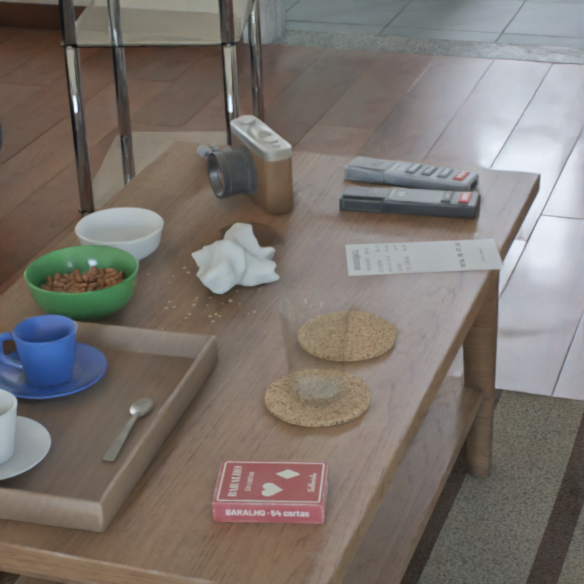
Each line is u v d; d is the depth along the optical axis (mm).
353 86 3562
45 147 3286
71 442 1389
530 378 2314
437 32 3915
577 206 2886
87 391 1471
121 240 1774
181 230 1814
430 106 3417
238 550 1237
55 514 1271
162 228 1731
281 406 1427
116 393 1465
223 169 1837
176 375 1492
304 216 1836
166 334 1519
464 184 1861
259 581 1200
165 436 1390
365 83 3578
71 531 1271
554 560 1897
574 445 2131
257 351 1538
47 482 1331
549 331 2446
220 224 1825
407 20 4021
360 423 1406
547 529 1956
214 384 1481
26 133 3368
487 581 1866
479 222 1799
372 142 3231
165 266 1726
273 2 3875
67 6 2514
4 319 1624
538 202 2910
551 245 2736
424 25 3974
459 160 3119
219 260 1631
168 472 1345
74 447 1381
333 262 1717
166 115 3436
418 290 1646
